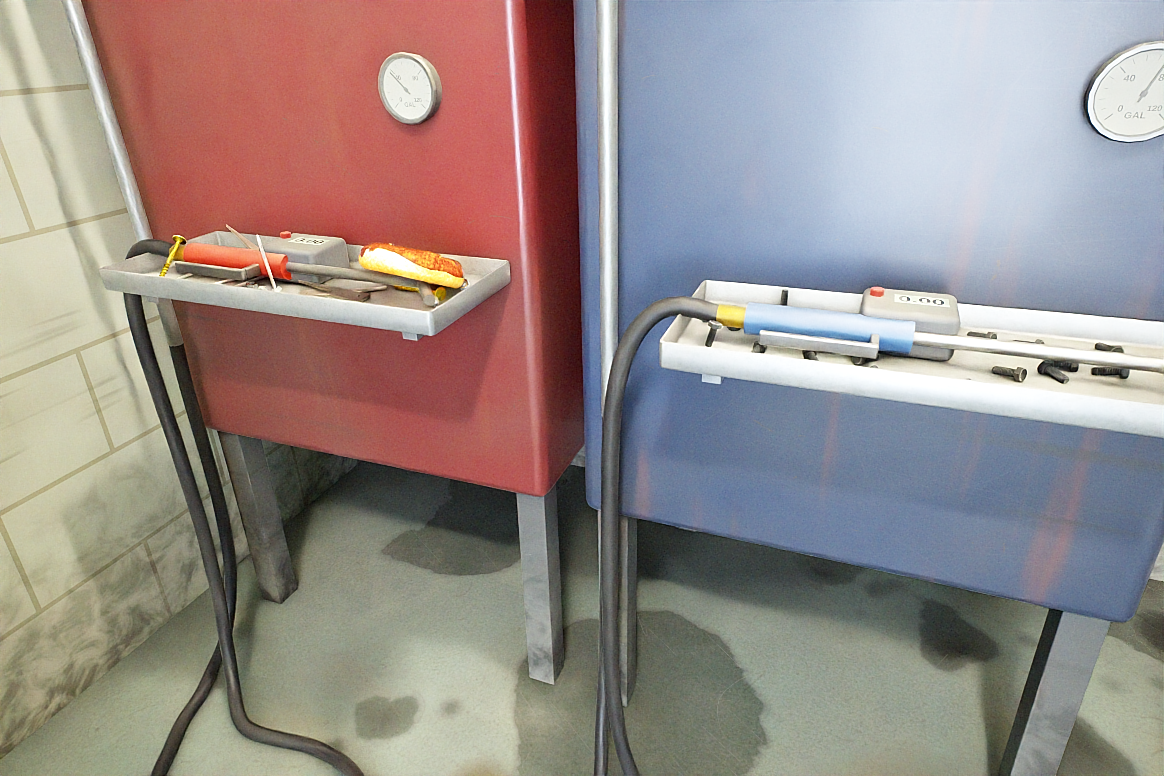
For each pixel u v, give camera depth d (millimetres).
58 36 1189
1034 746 1048
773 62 780
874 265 829
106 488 1367
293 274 989
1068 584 905
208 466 1336
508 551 1705
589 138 885
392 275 930
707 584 1594
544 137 962
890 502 943
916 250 807
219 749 1269
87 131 1247
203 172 1120
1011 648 1428
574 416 1219
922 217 791
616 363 844
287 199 1085
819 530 997
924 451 898
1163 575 1582
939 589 1570
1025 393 631
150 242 1045
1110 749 1240
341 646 1463
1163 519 836
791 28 762
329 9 936
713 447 1002
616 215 870
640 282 939
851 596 1555
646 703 1326
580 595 1572
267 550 1509
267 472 1475
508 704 1331
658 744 1253
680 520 1073
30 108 1164
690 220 882
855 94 766
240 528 1684
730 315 780
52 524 1286
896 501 939
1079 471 844
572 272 1120
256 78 1017
